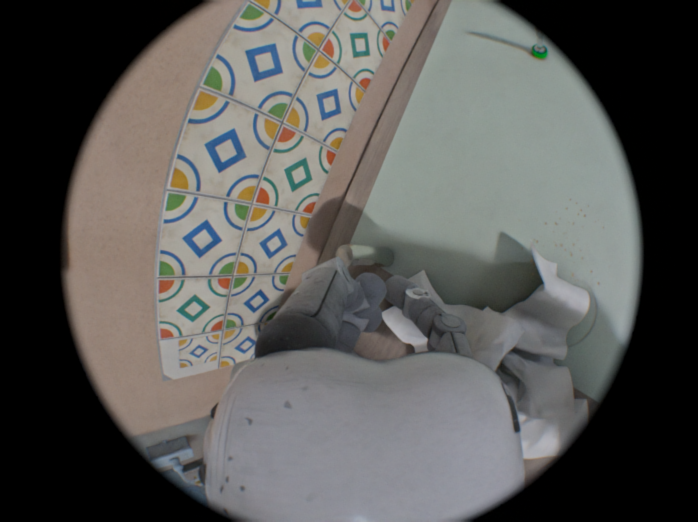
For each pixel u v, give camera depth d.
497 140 0.187
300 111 0.232
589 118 0.121
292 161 0.263
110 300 0.162
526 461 0.139
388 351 0.259
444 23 0.206
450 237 0.220
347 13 0.184
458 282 0.214
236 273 0.282
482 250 0.200
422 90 0.235
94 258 0.135
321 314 0.055
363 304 0.119
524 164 0.172
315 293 0.063
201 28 0.112
